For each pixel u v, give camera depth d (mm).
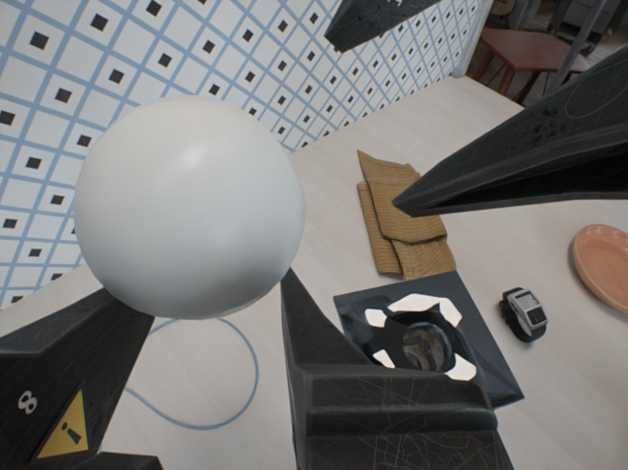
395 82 679
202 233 69
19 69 260
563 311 447
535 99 2356
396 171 578
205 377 365
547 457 336
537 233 531
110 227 68
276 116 515
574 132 54
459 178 71
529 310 393
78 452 82
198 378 364
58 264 407
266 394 360
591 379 391
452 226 524
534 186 77
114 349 97
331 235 495
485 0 695
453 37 721
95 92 318
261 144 80
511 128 63
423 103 734
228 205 71
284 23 418
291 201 83
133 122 73
